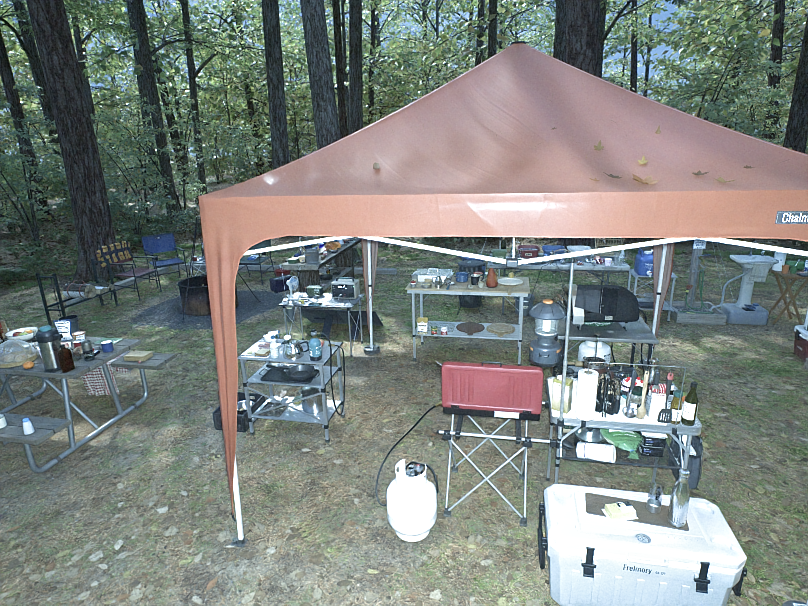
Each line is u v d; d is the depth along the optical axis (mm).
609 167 2322
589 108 2734
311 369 4223
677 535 2416
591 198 2057
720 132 2356
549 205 2098
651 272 6344
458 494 3446
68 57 8593
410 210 2219
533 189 2147
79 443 4141
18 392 5163
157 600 2700
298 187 2432
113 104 37809
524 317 6908
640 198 2021
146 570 2899
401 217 2235
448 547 2995
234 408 2774
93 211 9339
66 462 3950
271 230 2386
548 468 3526
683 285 8175
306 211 2325
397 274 9455
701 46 20248
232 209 2392
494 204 2145
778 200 1926
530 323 6670
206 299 7340
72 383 5325
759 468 3619
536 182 2230
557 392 2861
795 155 2139
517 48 3221
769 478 3510
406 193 2223
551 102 2837
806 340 5219
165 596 2724
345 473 3709
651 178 2120
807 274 6080
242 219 2397
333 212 2294
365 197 2245
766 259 6299
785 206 1926
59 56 8503
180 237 14071
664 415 2777
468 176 2378
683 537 2403
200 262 9016
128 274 8396
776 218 1942
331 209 2293
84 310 7851
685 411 2724
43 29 8334
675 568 2347
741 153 2229
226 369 2681
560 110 2776
